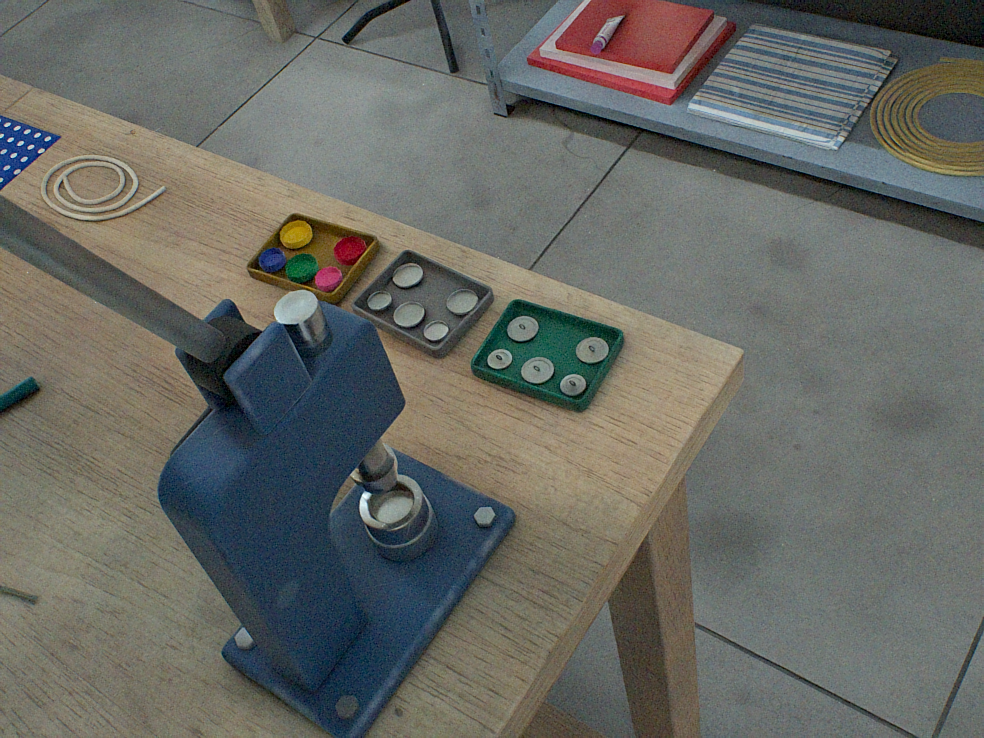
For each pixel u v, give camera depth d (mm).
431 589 581
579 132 2151
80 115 968
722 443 1626
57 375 761
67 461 707
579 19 2133
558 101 2095
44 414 739
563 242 1962
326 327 463
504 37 2409
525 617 576
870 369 1661
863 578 1449
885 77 1922
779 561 1488
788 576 1471
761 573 1481
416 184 2144
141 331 773
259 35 2608
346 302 753
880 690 1352
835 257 1818
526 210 2035
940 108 1856
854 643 1396
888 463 1552
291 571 493
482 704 549
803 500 1540
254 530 458
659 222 1949
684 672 1000
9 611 641
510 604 582
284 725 562
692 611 936
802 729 1340
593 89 2070
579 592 579
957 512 1484
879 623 1406
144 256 826
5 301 823
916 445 1562
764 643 1418
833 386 1654
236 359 417
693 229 1922
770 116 1909
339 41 2525
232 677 586
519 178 2097
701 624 1451
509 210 2044
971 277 1737
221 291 784
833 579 1456
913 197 1757
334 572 526
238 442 444
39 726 589
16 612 639
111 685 596
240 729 566
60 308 806
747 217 1915
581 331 692
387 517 587
